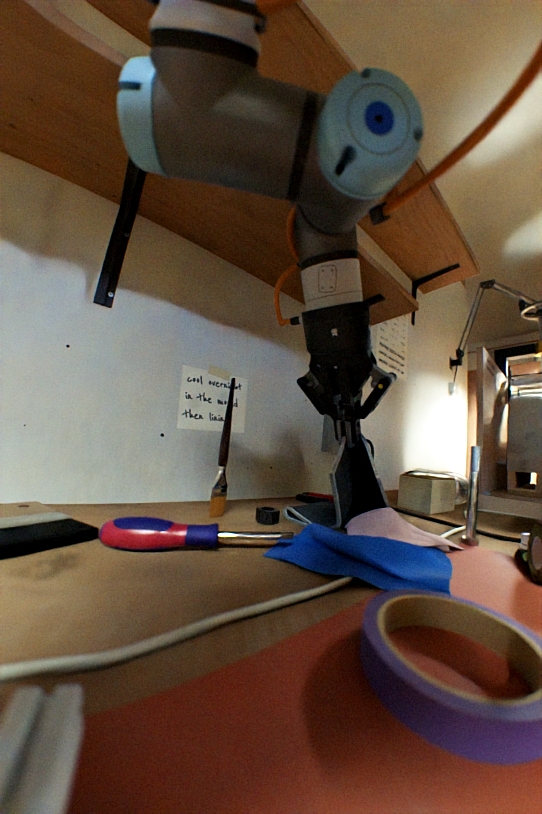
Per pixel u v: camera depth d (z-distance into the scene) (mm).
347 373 276
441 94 856
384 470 830
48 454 311
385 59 775
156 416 400
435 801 58
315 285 246
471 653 126
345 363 282
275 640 132
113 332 362
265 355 537
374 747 77
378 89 115
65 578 158
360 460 357
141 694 90
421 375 1030
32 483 298
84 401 338
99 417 350
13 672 79
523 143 959
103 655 99
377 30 691
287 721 86
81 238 332
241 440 497
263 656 118
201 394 447
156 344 401
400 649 129
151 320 396
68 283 325
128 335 375
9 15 147
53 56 175
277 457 552
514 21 592
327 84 429
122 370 370
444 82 812
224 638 129
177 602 155
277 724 84
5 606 118
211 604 158
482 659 121
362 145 124
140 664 104
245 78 118
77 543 212
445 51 714
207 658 114
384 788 63
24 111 219
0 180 266
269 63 401
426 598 153
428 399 1070
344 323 247
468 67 746
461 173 1165
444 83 816
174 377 419
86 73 193
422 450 1022
